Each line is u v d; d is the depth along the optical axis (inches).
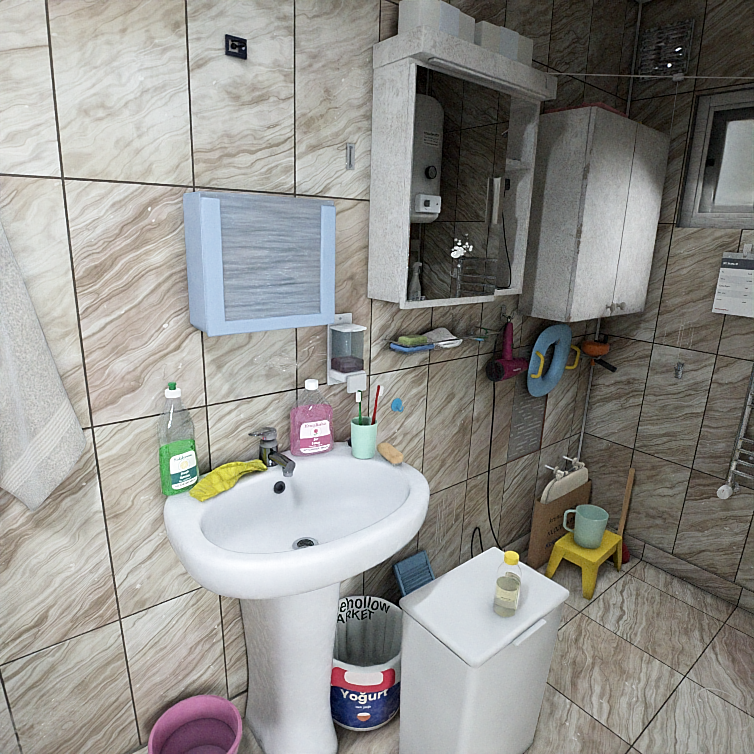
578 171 64.24
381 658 65.76
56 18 33.54
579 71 71.37
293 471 50.47
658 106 77.95
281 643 47.08
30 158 34.58
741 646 70.75
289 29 43.93
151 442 44.79
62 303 37.94
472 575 52.87
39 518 40.28
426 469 69.89
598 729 58.21
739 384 75.00
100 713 47.41
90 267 38.59
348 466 52.60
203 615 52.39
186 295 43.81
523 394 81.54
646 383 86.18
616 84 78.07
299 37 44.67
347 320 55.14
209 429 48.07
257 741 55.65
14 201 34.57
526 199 62.26
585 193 64.06
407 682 50.59
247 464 47.36
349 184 51.61
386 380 61.24
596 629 74.03
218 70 41.06
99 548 43.94
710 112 73.62
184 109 40.15
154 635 49.27
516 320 75.18
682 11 73.06
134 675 48.84
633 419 88.83
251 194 45.36
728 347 75.48
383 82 49.37
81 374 39.92
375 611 64.43
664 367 83.39
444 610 47.72
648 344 84.94
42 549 40.93
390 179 50.68
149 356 43.00
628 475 87.51
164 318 43.07
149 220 40.50
